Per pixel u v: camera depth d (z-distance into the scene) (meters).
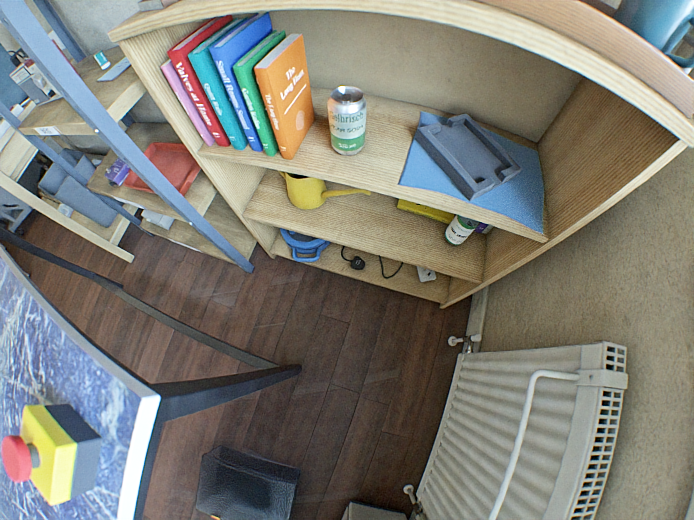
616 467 0.181
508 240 0.566
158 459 0.791
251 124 0.422
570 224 0.335
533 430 0.324
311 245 0.985
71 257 1.208
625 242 0.317
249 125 0.423
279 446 0.839
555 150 0.404
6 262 0.234
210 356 0.983
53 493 0.082
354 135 0.418
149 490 0.722
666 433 0.133
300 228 0.751
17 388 0.156
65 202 0.752
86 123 0.314
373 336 1.000
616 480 0.169
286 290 1.086
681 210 0.195
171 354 0.985
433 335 0.988
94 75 0.418
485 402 0.522
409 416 0.871
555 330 0.472
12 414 0.141
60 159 0.623
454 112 0.516
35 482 0.081
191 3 0.189
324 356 0.977
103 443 0.147
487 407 0.511
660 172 0.238
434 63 0.425
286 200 0.791
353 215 0.760
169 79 0.340
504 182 0.430
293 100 0.399
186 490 0.741
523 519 0.230
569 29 0.128
